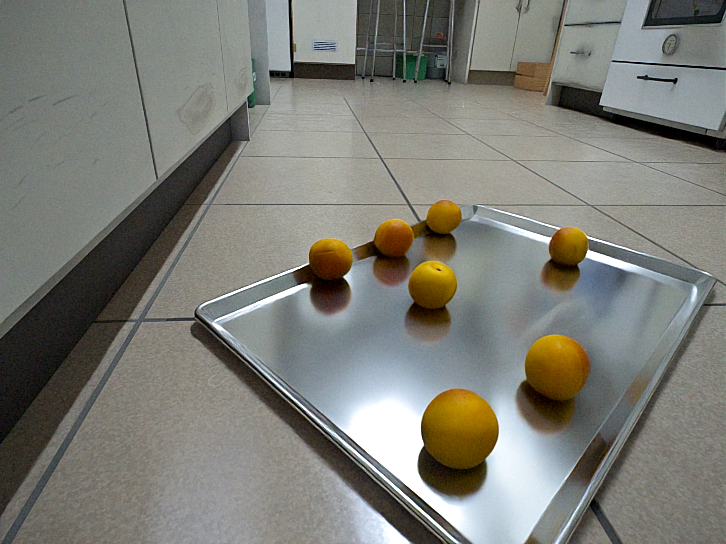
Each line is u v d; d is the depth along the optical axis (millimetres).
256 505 254
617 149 1250
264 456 283
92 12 283
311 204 725
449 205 602
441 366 367
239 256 541
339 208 711
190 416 311
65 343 358
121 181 322
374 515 251
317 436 300
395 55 3251
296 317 424
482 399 277
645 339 415
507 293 482
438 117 1667
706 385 363
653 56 1491
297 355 373
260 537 237
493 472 278
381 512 253
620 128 1608
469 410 265
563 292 489
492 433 266
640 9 1546
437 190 822
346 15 2876
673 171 1038
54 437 290
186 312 427
